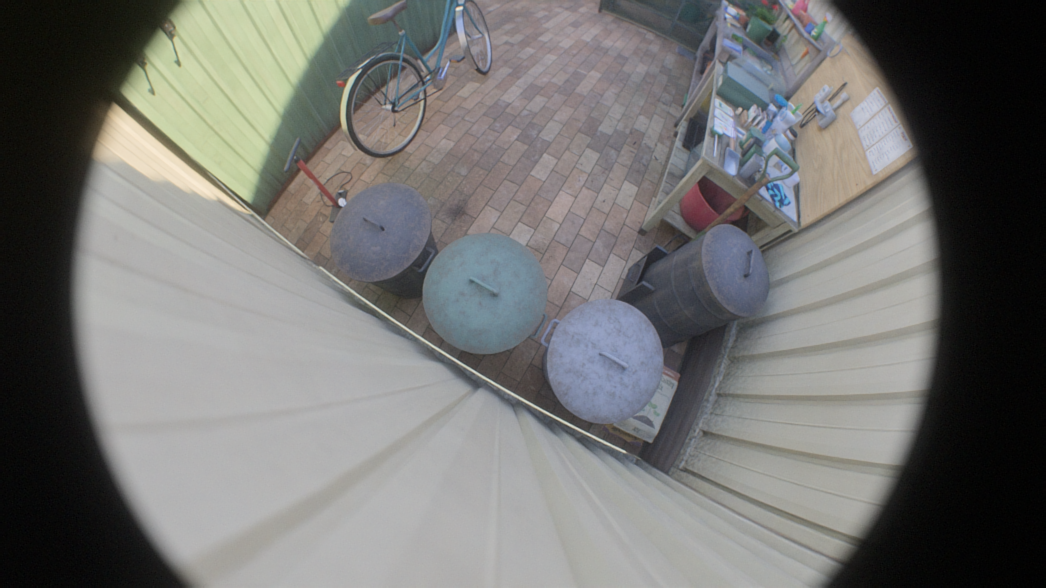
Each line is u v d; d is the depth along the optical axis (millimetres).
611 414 942
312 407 209
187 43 554
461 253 1078
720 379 1138
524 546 185
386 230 1087
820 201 762
